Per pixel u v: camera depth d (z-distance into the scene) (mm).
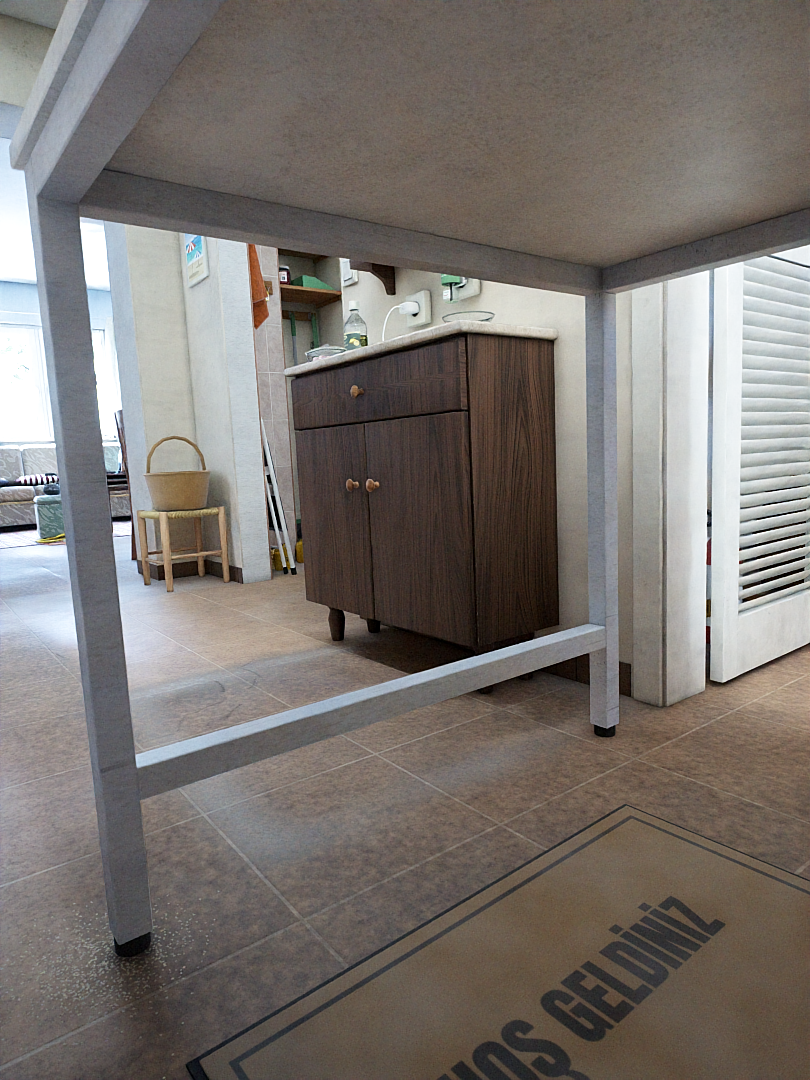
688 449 1437
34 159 660
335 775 1220
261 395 3674
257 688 1712
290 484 3816
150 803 1151
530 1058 625
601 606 1291
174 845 1019
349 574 1885
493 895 858
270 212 824
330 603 1988
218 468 3292
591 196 857
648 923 794
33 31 2934
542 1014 673
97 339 7855
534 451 1577
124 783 770
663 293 1358
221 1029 683
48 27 2965
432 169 753
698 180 822
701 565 1501
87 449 721
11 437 7440
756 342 1540
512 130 671
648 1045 633
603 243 1058
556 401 1604
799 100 639
